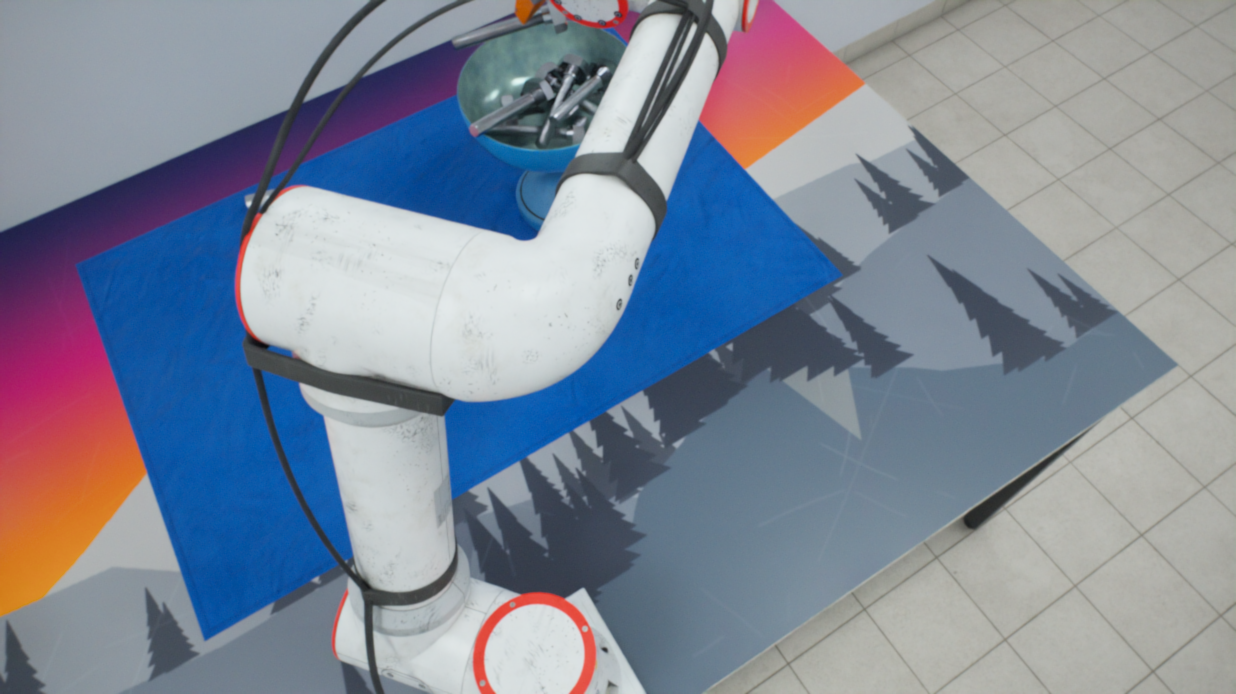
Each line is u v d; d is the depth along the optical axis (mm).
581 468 1096
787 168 1340
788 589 1008
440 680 781
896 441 1099
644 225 571
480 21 1528
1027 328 1176
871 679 1638
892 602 1710
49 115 1238
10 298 1268
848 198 1305
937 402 1125
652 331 1196
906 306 1202
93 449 1136
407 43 1479
